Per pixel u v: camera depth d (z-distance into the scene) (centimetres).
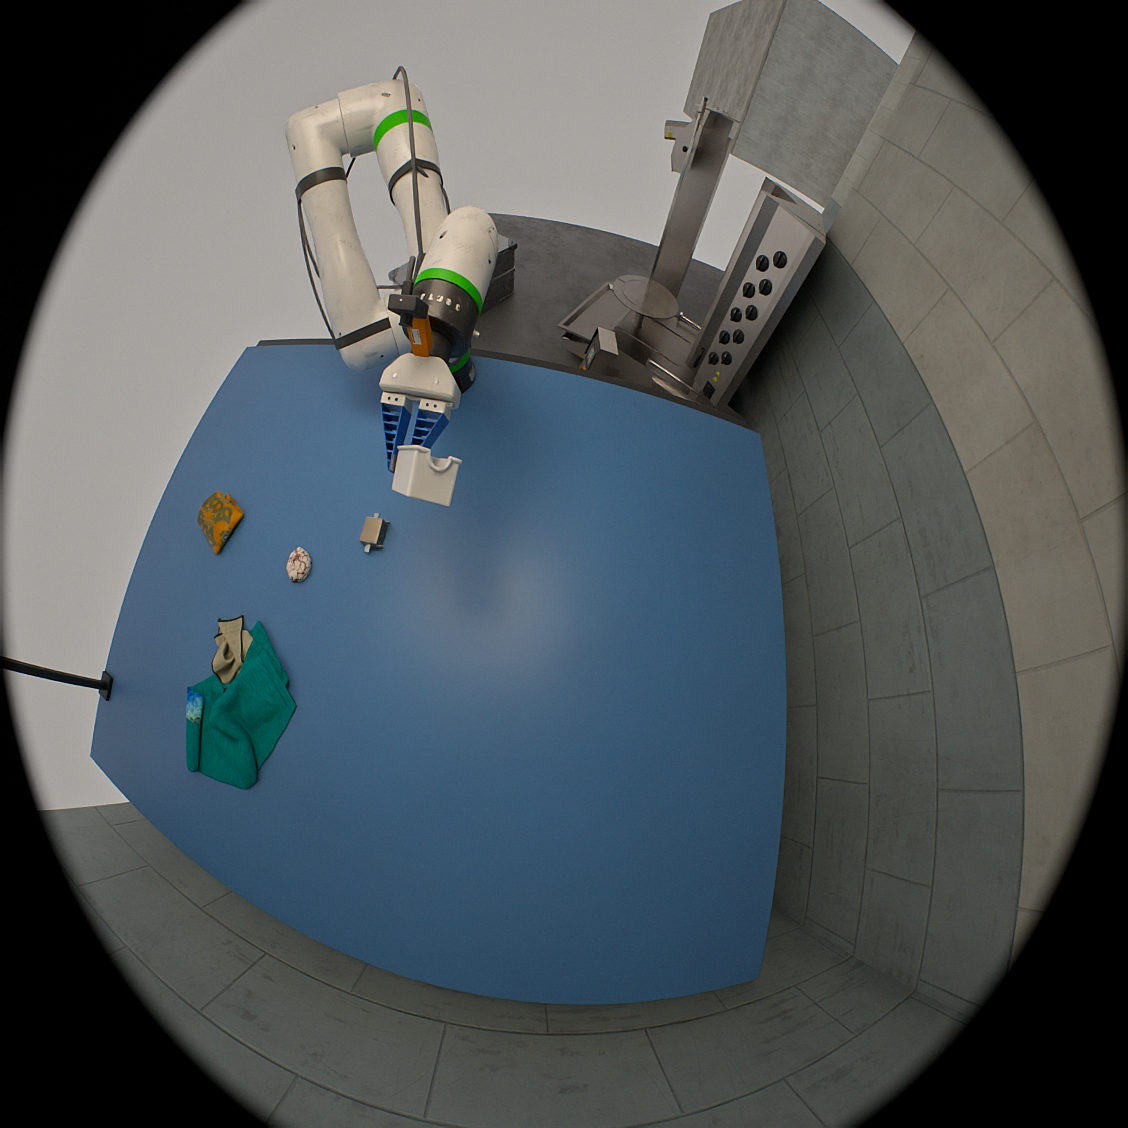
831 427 100.8
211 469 64.5
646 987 41.9
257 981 27.7
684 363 174.7
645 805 55.2
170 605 51.2
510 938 43.8
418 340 35.0
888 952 37.7
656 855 52.0
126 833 33.3
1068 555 22.0
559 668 62.2
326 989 35.0
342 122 32.4
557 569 68.7
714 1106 21.2
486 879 47.4
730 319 116.6
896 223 57.8
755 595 72.9
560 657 62.9
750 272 100.2
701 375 147.5
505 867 48.7
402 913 42.5
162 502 58.6
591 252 248.5
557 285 221.4
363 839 46.2
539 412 81.9
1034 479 29.9
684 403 91.0
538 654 62.6
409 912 42.9
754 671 66.6
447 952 41.1
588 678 62.2
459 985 38.9
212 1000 18.1
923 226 48.3
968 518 47.7
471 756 54.7
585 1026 42.6
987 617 40.7
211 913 34.7
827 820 75.4
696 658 66.1
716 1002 46.2
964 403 47.2
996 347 35.5
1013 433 34.3
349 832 46.1
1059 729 19.1
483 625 63.0
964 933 22.7
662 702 62.3
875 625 75.5
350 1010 33.0
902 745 57.8
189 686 47.0
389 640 59.3
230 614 54.4
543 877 48.8
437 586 64.2
